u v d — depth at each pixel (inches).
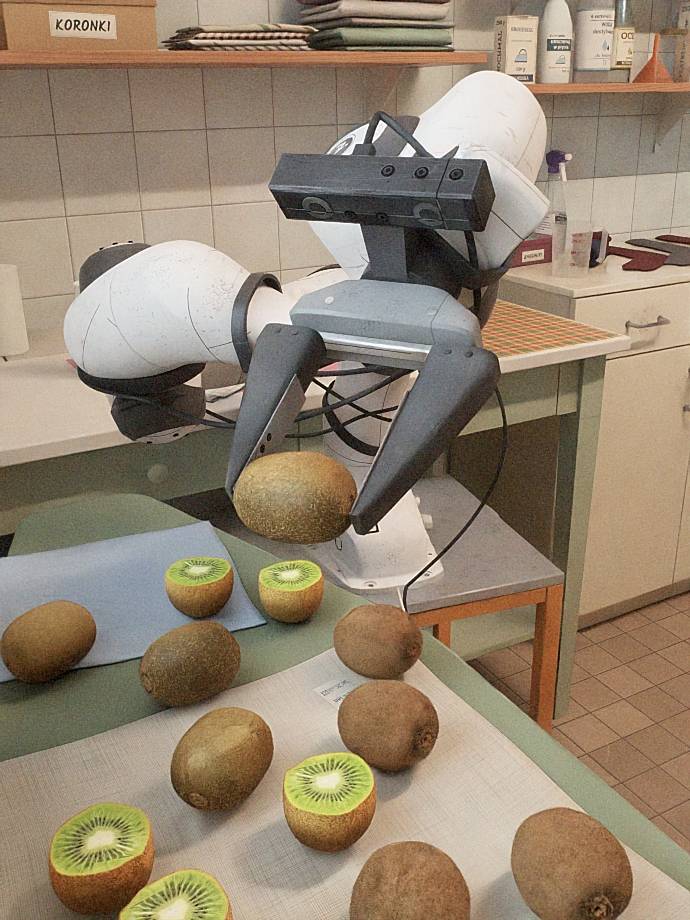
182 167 73.34
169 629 27.33
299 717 23.33
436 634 64.72
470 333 19.89
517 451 85.15
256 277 31.42
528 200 20.21
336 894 18.14
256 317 31.23
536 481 83.47
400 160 19.17
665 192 99.20
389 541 46.84
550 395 65.42
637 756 73.56
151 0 60.17
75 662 25.01
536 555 50.05
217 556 31.65
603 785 20.96
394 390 46.30
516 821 19.82
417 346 20.66
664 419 84.11
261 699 24.04
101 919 17.64
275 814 20.21
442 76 81.78
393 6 68.10
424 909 15.66
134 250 37.29
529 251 83.78
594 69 82.49
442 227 19.38
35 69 65.94
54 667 24.38
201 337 31.00
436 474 96.65
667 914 17.47
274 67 72.97
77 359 34.04
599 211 95.62
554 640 49.60
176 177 73.38
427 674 24.95
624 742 75.19
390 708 20.69
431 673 24.99
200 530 33.60
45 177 68.66
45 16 57.39
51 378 58.23
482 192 18.58
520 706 79.92
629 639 89.38
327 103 77.43
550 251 85.29
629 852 18.93
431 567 48.28
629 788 70.18
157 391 36.75
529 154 23.76
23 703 24.23
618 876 16.43
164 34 69.38
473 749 22.04
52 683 25.05
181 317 30.53
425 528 49.57
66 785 21.12
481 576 47.98
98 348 32.78
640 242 94.17
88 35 59.00
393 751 20.41
